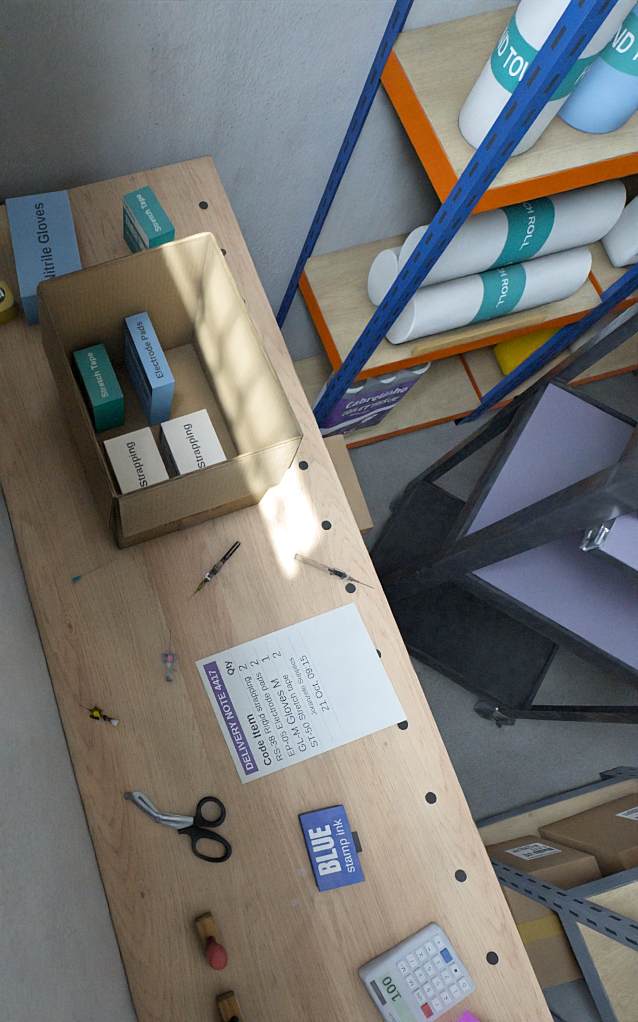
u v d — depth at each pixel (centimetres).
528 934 118.8
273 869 68.0
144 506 60.4
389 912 66.9
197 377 81.9
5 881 31.0
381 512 171.1
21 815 38.6
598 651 93.9
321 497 78.3
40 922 35.7
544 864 123.6
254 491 67.1
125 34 74.7
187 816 69.3
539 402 104.6
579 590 96.8
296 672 73.0
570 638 95.0
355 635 74.0
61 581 75.8
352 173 108.2
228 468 58.7
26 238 80.6
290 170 103.4
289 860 68.2
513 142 70.9
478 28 84.5
